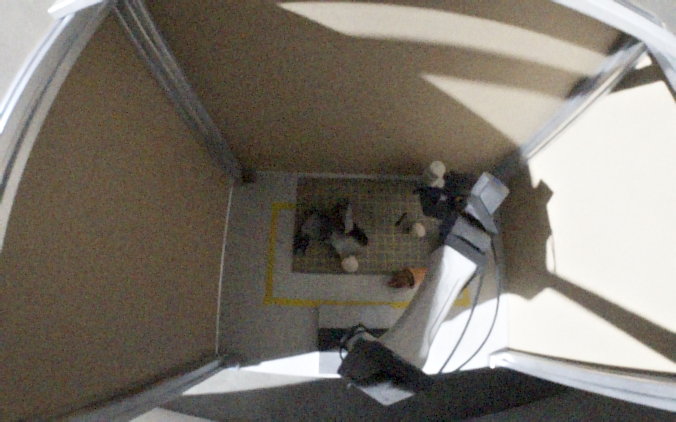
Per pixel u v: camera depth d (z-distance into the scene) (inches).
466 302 30.50
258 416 50.53
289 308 30.71
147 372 15.86
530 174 27.38
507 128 24.47
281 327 29.96
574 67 15.56
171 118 20.47
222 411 50.60
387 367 11.97
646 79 11.37
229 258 32.63
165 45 15.79
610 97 15.11
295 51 17.75
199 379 20.93
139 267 16.74
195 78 19.77
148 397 13.46
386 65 18.73
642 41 10.13
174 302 21.11
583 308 17.70
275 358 28.72
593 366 14.93
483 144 27.70
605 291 15.56
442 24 14.79
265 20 15.17
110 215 13.98
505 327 29.18
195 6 13.62
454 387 52.12
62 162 10.11
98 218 12.92
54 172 9.64
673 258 9.85
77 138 10.99
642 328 11.32
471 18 13.97
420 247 32.82
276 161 33.46
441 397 51.48
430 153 30.38
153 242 18.65
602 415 31.66
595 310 16.26
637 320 11.91
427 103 22.41
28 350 7.12
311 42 16.99
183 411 49.99
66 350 9.34
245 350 28.97
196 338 24.40
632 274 13.14
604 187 16.58
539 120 22.49
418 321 13.33
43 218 9.01
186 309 23.08
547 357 20.97
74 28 8.15
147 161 17.73
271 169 35.55
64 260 10.20
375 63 18.62
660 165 11.13
